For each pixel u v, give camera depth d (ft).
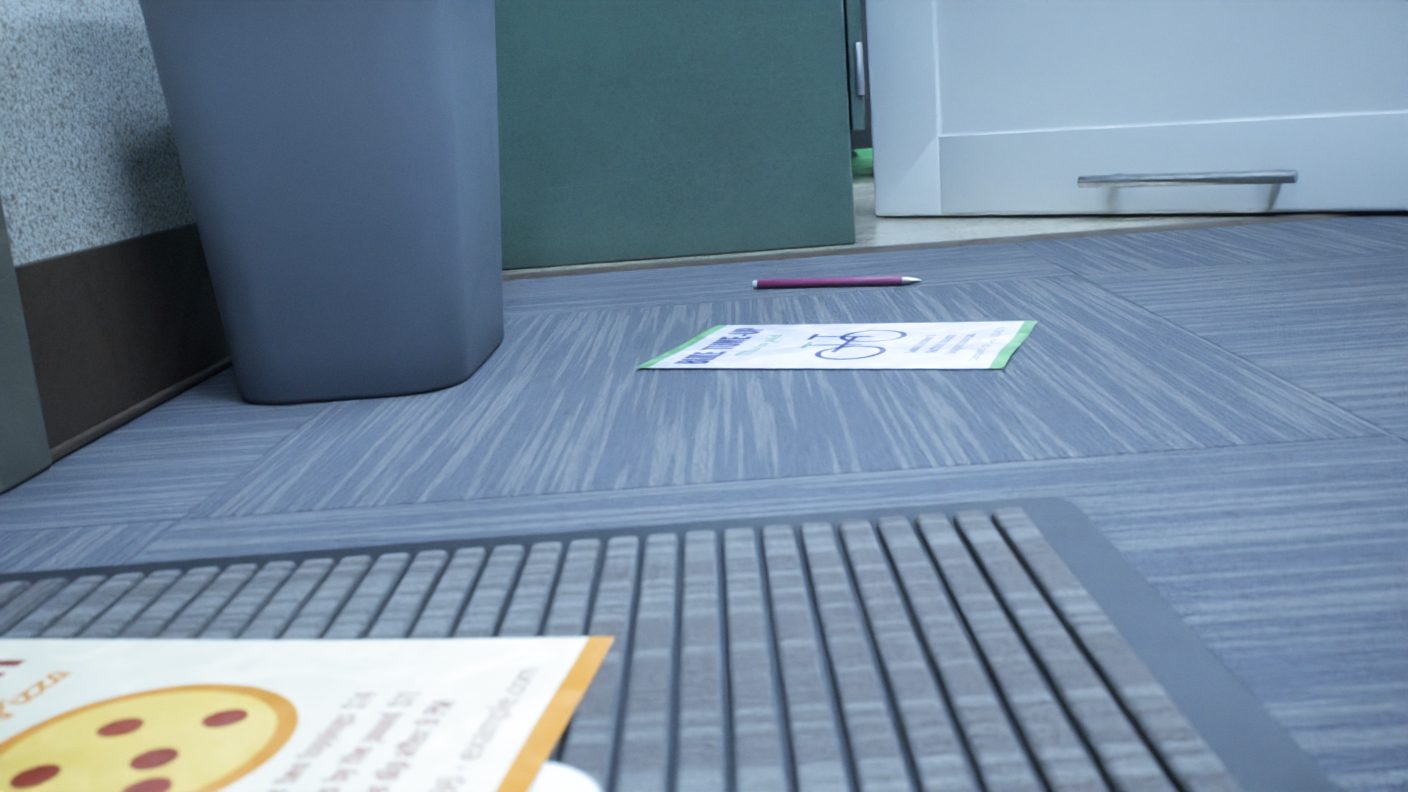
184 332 2.812
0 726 1.148
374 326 2.502
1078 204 4.675
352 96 2.381
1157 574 1.369
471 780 0.995
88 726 1.134
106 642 1.329
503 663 1.211
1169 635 1.197
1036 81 4.698
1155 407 2.032
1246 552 1.410
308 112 2.389
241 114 2.391
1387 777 0.956
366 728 1.092
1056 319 2.814
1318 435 1.818
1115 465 1.753
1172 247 3.766
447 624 1.326
